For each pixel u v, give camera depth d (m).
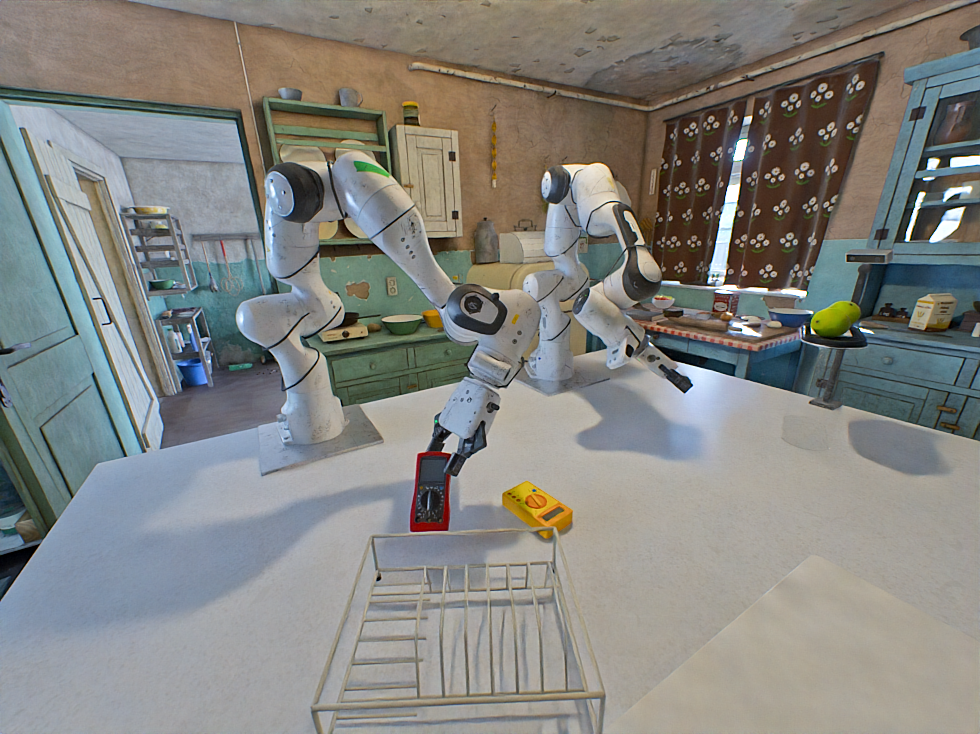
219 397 3.659
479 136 2.465
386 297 2.462
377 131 2.173
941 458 0.876
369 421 1.144
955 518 0.697
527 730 0.420
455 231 2.335
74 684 0.481
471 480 0.861
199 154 3.767
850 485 0.796
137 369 2.656
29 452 1.247
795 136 2.260
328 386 1.039
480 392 0.698
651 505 0.760
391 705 0.369
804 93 2.190
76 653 0.519
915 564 0.606
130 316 3.436
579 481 0.843
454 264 2.624
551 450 0.970
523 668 0.480
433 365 2.259
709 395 1.260
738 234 2.640
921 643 0.491
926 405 1.722
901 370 1.769
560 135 2.745
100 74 1.621
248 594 0.598
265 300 0.896
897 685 0.447
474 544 0.679
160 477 0.917
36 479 1.255
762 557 0.630
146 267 3.507
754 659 0.479
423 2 1.684
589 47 2.141
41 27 1.513
